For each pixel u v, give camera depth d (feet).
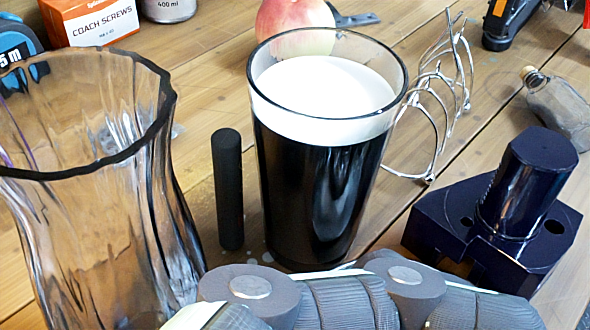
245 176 1.401
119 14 1.796
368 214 1.322
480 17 2.074
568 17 2.101
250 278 0.385
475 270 1.158
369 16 2.023
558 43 1.954
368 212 1.327
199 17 1.993
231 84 1.693
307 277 0.404
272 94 0.967
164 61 1.774
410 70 1.790
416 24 2.014
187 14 1.954
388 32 1.963
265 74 1.007
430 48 1.343
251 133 1.525
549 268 1.049
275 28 1.610
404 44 1.909
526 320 0.398
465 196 1.179
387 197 1.366
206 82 1.696
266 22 1.629
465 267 1.217
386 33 1.958
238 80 1.710
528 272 1.044
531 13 2.042
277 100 0.955
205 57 1.799
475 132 1.569
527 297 1.101
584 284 1.195
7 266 1.173
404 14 2.067
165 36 1.887
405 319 0.403
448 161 1.475
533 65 1.841
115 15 1.784
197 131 1.523
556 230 1.151
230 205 1.114
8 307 1.101
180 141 1.489
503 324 0.395
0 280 1.147
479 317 0.400
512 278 1.084
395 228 1.292
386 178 1.416
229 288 0.369
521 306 0.409
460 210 1.149
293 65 1.037
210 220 1.290
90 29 1.732
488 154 1.498
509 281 1.094
